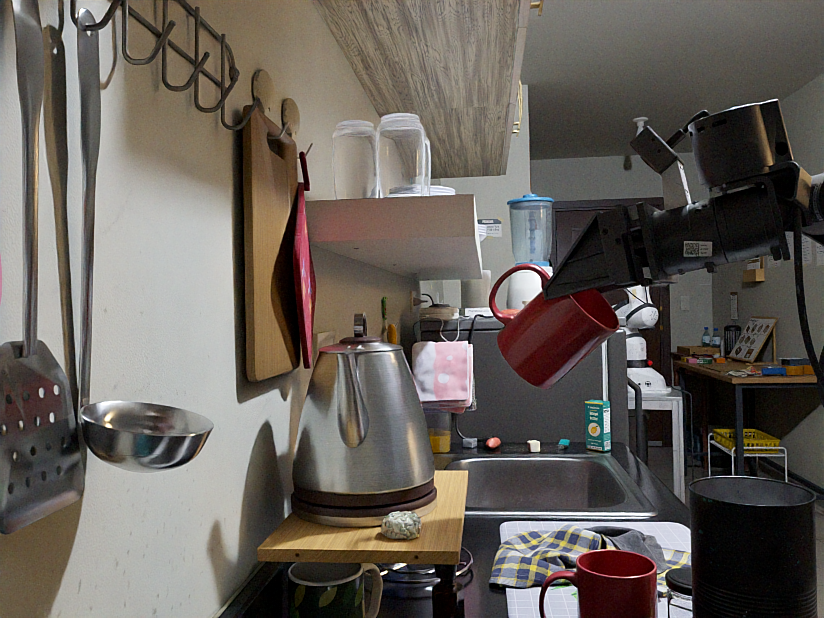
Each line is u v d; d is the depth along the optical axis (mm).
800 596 577
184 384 565
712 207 624
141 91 506
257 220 701
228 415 659
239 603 638
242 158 715
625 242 634
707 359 4634
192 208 589
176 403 550
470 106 1594
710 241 621
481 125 1765
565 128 4934
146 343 504
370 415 720
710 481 669
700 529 613
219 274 645
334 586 708
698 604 619
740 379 3770
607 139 5302
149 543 501
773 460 4653
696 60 3597
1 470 329
